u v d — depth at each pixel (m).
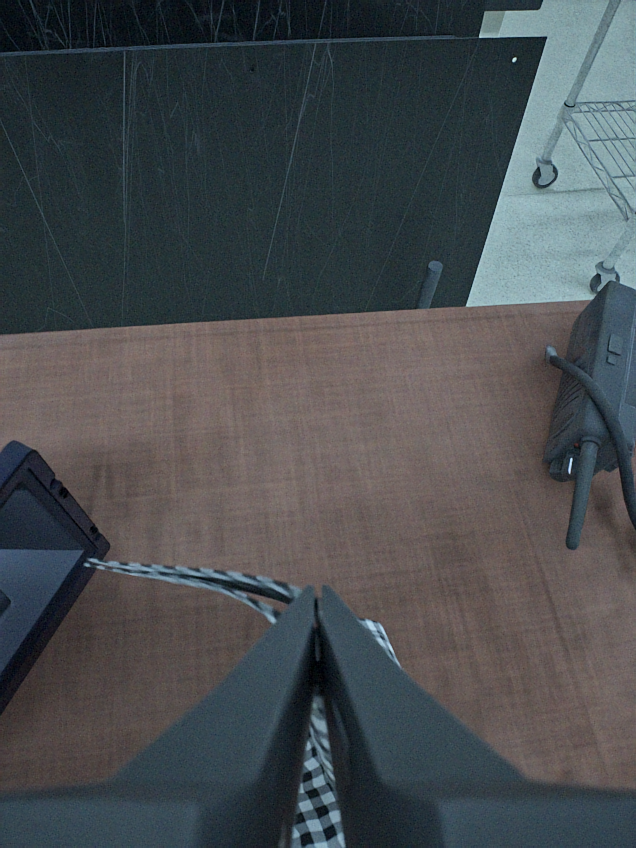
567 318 0.436
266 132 0.539
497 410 0.392
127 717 0.288
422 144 0.578
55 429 0.363
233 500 0.348
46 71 0.465
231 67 0.490
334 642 0.096
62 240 0.584
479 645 0.316
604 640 0.321
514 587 0.333
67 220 0.568
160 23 0.572
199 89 0.498
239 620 0.314
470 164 0.606
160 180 0.555
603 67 2.130
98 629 0.307
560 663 0.314
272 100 0.517
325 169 0.579
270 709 0.077
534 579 0.336
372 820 0.069
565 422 0.349
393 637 0.315
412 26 0.618
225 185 0.572
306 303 0.713
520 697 0.304
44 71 0.464
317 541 0.339
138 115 0.505
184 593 0.319
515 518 0.354
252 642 0.309
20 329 0.659
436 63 0.519
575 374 0.343
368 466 0.365
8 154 0.509
